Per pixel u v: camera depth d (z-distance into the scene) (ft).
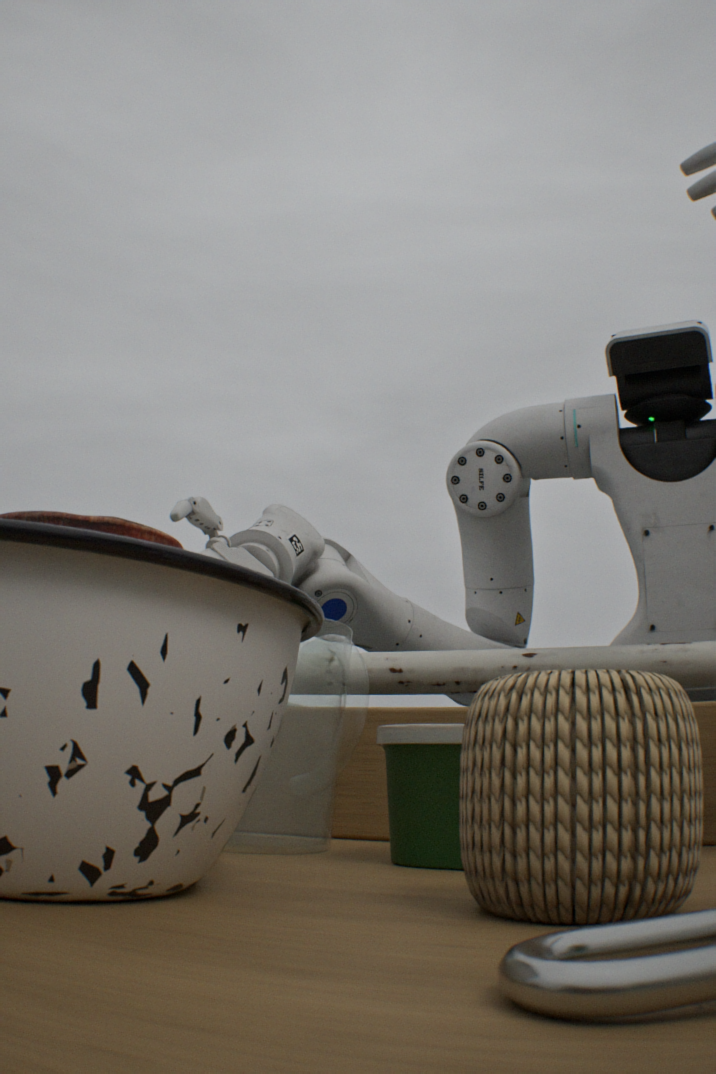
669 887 0.699
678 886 0.707
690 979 0.382
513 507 3.355
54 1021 0.358
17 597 0.655
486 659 1.931
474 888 0.773
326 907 0.803
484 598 3.479
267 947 0.590
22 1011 0.365
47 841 0.669
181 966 0.508
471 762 0.795
